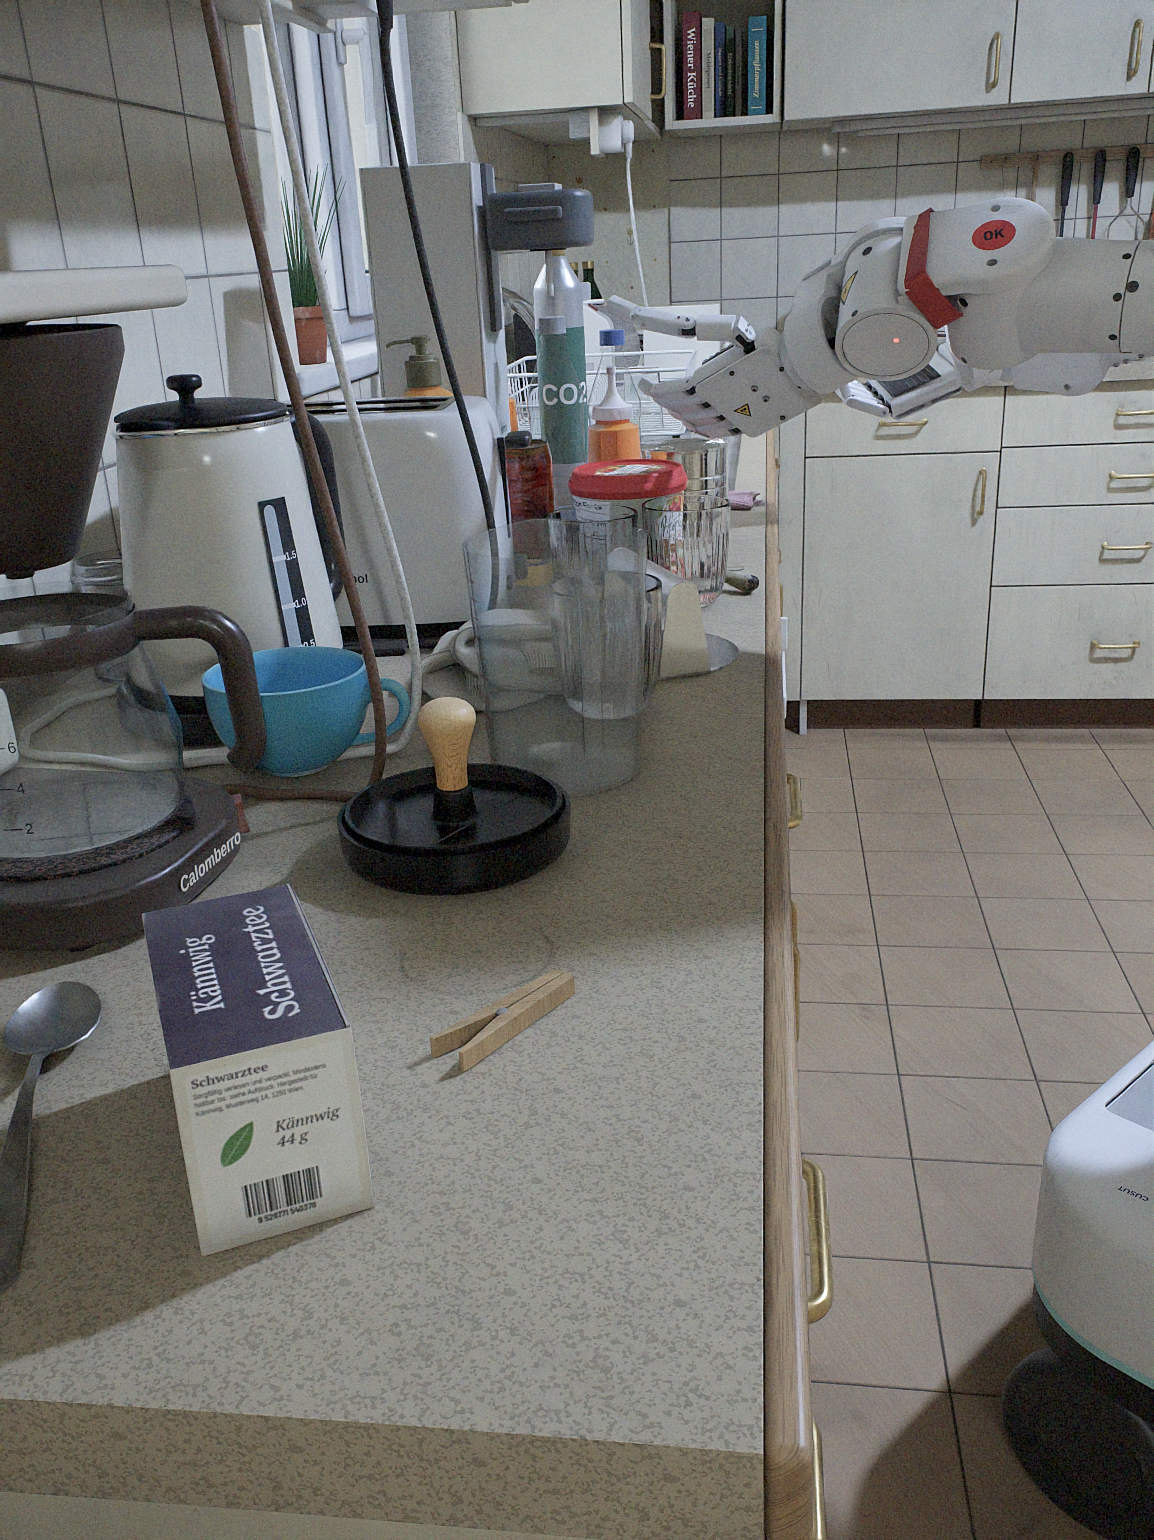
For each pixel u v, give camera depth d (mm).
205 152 1403
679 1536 389
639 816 787
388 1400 397
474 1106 528
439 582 1140
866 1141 1919
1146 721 3394
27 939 652
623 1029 575
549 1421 387
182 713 944
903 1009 2237
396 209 1404
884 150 3462
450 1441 388
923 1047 2131
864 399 1503
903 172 3474
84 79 1158
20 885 664
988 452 3146
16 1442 412
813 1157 1891
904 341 1023
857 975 2345
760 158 3506
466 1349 413
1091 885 2620
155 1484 411
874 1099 2010
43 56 1094
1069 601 3245
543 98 2579
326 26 1007
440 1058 561
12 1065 573
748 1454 374
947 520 3213
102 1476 412
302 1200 463
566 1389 397
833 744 3404
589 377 2335
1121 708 3390
